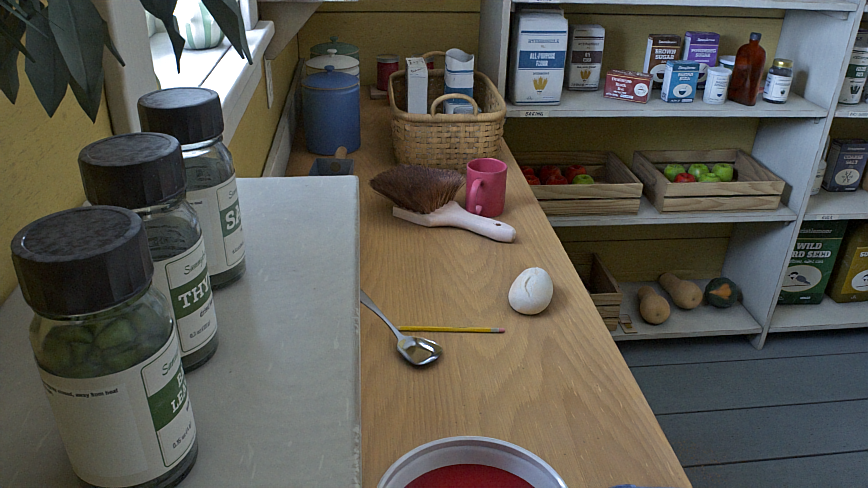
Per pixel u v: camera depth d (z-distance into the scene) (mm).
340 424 286
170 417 240
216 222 356
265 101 1407
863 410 2195
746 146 2468
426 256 1225
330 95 1573
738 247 2589
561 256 1236
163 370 231
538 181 2231
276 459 268
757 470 1965
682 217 2173
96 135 511
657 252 2655
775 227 2342
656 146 2432
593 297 2317
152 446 236
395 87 1800
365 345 991
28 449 268
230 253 370
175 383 240
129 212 226
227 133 930
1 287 369
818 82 2078
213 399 298
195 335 306
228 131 937
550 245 1272
